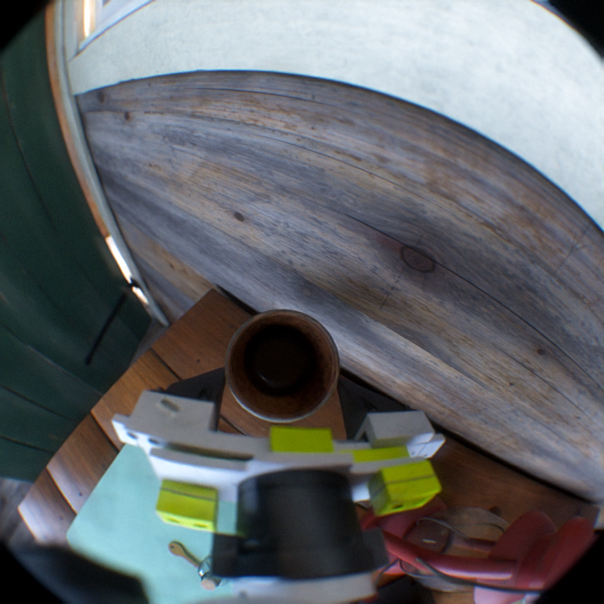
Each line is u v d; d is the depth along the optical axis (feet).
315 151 0.629
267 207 0.871
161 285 2.599
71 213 1.817
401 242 0.663
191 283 1.902
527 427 0.752
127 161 1.247
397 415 0.465
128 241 2.373
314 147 0.622
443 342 0.782
